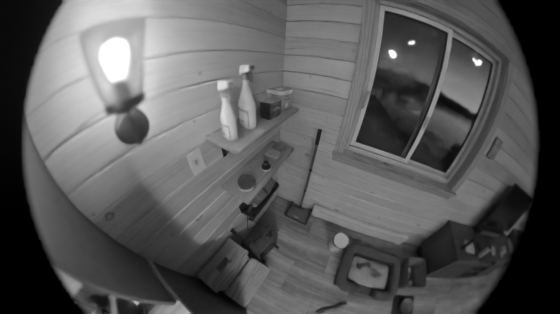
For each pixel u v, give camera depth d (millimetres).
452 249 448
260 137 571
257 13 525
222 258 748
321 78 847
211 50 428
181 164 467
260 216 1446
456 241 454
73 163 113
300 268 1005
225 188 705
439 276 472
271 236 1004
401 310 438
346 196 1197
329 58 762
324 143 1067
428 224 818
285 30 783
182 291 330
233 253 793
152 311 153
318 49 760
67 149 95
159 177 387
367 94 779
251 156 928
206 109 508
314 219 1465
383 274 781
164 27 245
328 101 900
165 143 387
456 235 496
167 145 396
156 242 382
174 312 190
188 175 509
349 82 771
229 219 888
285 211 1552
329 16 618
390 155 891
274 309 679
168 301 197
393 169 859
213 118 555
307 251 1150
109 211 213
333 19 618
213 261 717
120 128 230
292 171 1389
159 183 390
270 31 664
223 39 447
